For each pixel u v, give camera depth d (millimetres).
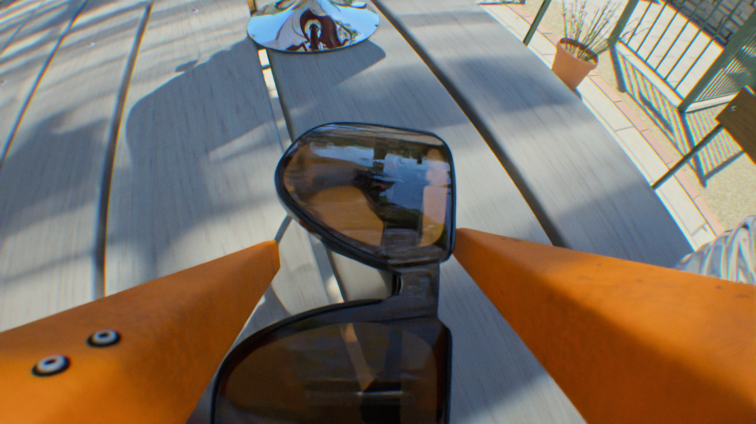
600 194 152
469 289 122
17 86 178
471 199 144
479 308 118
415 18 231
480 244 76
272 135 156
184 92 171
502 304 63
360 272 123
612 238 138
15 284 101
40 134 150
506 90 190
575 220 142
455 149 159
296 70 185
